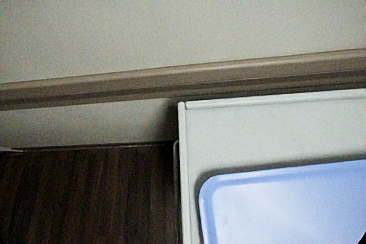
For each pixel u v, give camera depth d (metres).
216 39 0.205
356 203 0.211
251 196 0.227
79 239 0.971
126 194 1.030
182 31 0.191
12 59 0.227
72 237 0.979
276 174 0.217
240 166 0.245
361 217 0.204
